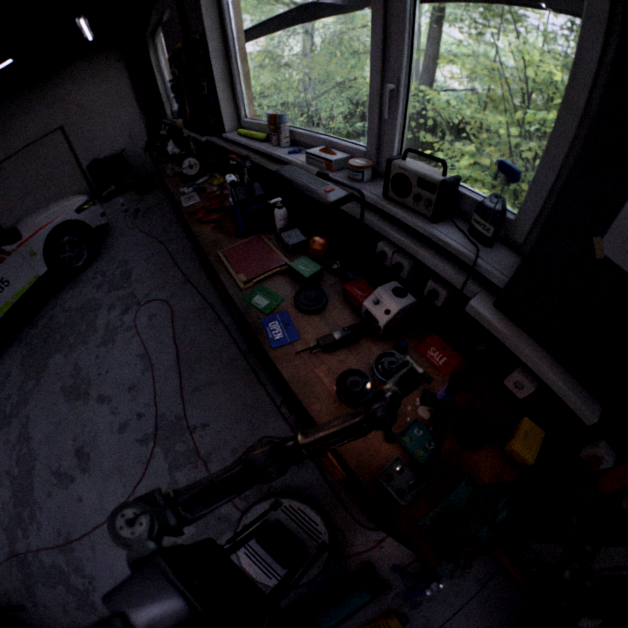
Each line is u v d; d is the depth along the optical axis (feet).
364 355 2.903
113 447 4.939
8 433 4.764
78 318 7.733
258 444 1.799
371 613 2.852
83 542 3.373
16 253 6.480
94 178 14.131
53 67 7.811
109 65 10.118
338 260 3.955
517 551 3.107
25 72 6.725
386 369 2.604
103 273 9.317
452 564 3.253
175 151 7.713
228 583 1.052
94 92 10.783
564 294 1.479
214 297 7.907
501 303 2.066
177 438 5.178
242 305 3.474
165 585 0.764
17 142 9.247
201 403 5.733
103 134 13.159
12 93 6.990
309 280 3.547
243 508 4.263
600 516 0.708
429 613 2.694
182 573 0.868
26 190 11.616
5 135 8.332
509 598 2.511
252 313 3.376
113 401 5.722
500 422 2.250
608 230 1.009
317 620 2.603
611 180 0.862
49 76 8.038
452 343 2.917
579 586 0.484
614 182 0.850
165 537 3.770
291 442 1.746
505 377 2.352
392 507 1.890
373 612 2.861
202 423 5.419
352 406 2.537
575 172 1.042
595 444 1.449
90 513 3.847
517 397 2.284
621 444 1.237
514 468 1.926
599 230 1.067
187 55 5.166
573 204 1.155
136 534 0.980
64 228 8.412
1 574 2.040
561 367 1.687
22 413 5.259
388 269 3.635
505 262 2.190
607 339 1.248
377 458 2.189
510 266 2.152
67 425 5.189
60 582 2.576
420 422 2.323
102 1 5.093
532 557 0.727
